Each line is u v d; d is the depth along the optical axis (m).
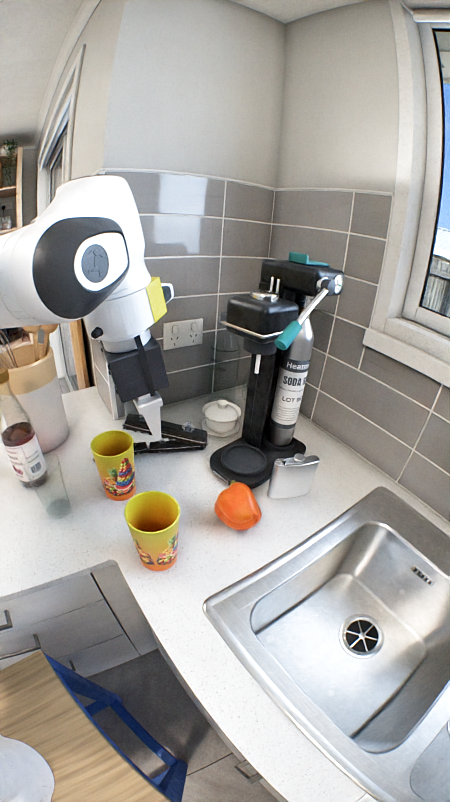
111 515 0.567
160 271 0.682
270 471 0.672
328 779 0.189
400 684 0.415
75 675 0.517
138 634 0.773
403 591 0.541
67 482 0.627
